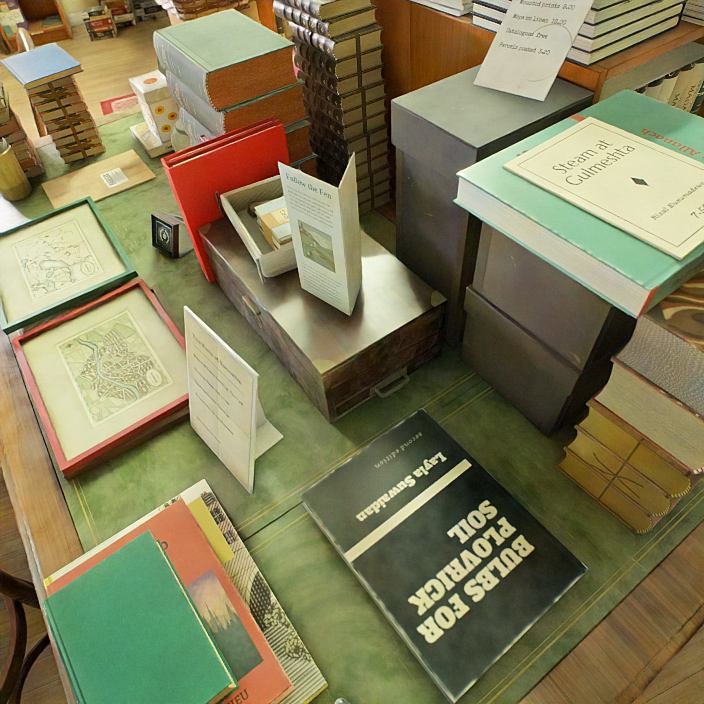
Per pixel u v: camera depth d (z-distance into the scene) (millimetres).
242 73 857
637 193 505
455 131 608
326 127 1018
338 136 996
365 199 1090
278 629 589
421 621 578
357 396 777
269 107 919
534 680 560
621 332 619
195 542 633
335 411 768
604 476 646
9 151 1170
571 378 632
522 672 566
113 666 520
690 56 828
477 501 662
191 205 875
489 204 538
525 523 640
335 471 701
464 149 601
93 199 1208
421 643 564
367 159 1029
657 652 570
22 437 804
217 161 853
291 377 845
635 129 586
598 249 462
